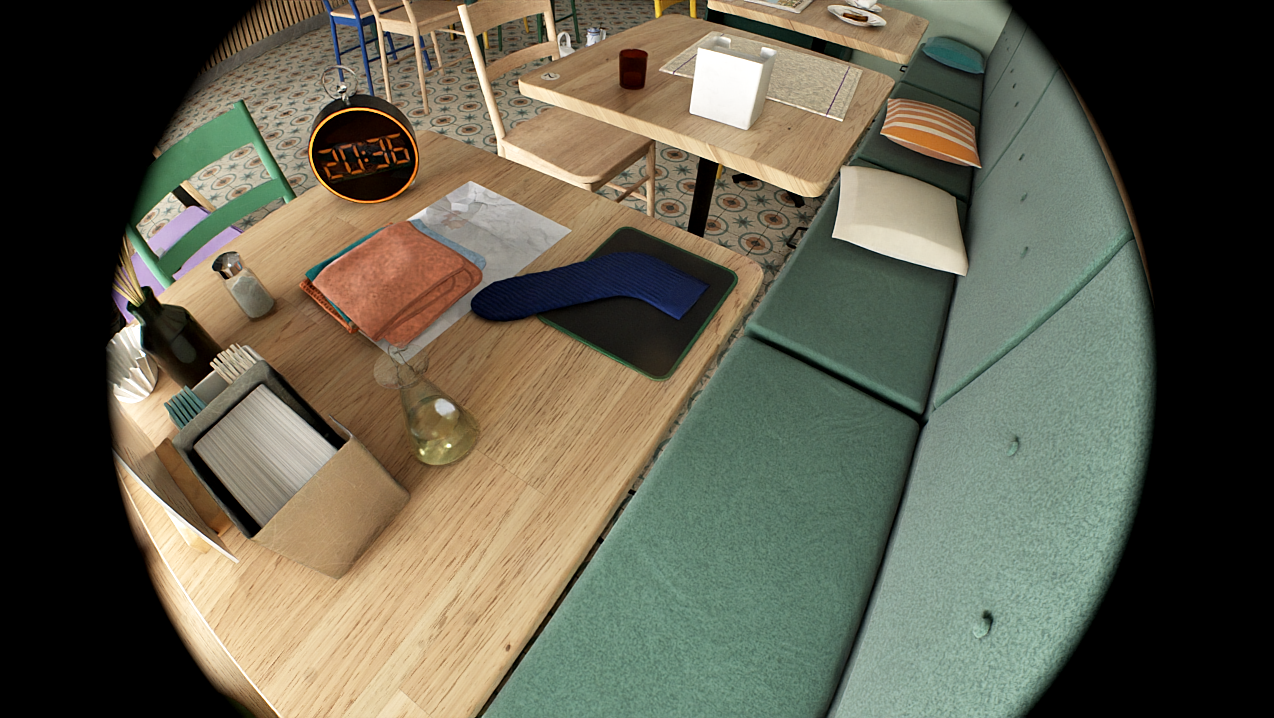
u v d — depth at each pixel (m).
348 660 0.327
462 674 0.329
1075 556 0.317
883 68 2.522
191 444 0.311
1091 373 0.414
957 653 0.390
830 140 0.848
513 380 0.490
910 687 0.422
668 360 0.512
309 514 0.299
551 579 0.376
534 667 0.561
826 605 0.619
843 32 1.311
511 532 0.397
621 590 0.623
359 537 0.361
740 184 2.070
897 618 0.523
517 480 0.425
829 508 0.705
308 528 0.303
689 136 0.820
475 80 2.648
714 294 0.577
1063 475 0.386
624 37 1.132
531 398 0.478
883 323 0.946
